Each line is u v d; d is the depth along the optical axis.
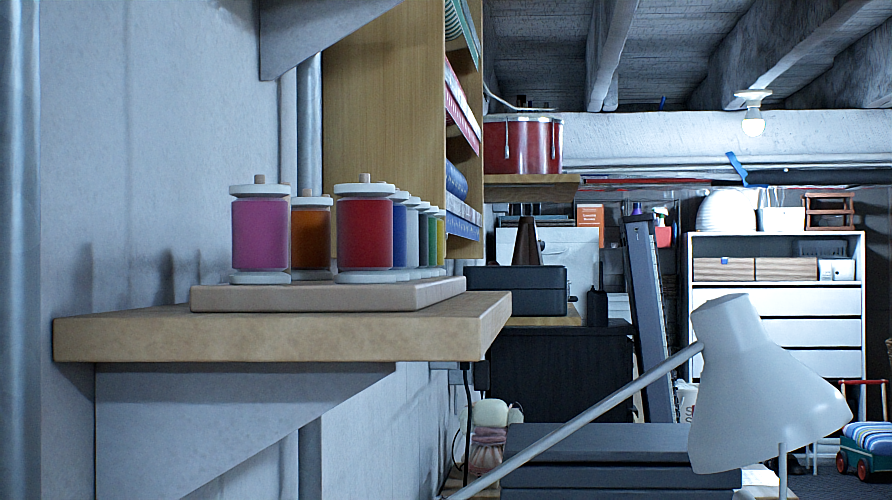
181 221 0.830
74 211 0.643
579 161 5.042
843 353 8.701
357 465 1.588
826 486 7.899
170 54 0.808
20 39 0.501
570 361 4.756
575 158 5.070
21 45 0.502
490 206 5.348
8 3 0.500
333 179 1.348
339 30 1.054
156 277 0.777
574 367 4.755
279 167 1.136
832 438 8.777
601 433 2.417
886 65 4.627
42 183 0.602
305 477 1.127
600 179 5.327
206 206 0.892
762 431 1.158
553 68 5.771
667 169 5.038
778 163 5.035
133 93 0.736
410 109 1.343
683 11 4.466
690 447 1.211
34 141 0.505
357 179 1.346
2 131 0.500
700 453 1.194
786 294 8.726
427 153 1.342
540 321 3.149
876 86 4.766
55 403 0.616
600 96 4.587
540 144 3.198
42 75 0.603
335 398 0.659
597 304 4.785
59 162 0.623
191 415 0.664
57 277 0.620
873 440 8.024
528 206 7.353
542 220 5.629
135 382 0.666
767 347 1.200
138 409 0.665
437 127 1.342
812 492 7.699
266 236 0.673
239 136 0.989
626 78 6.098
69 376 0.635
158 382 0.665
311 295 0.652
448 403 3.038
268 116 1.092
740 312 1.199
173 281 0.812
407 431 2.152
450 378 3.019
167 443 0.664
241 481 0.988
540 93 6.631
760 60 4.143
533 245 3.829
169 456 0.664
